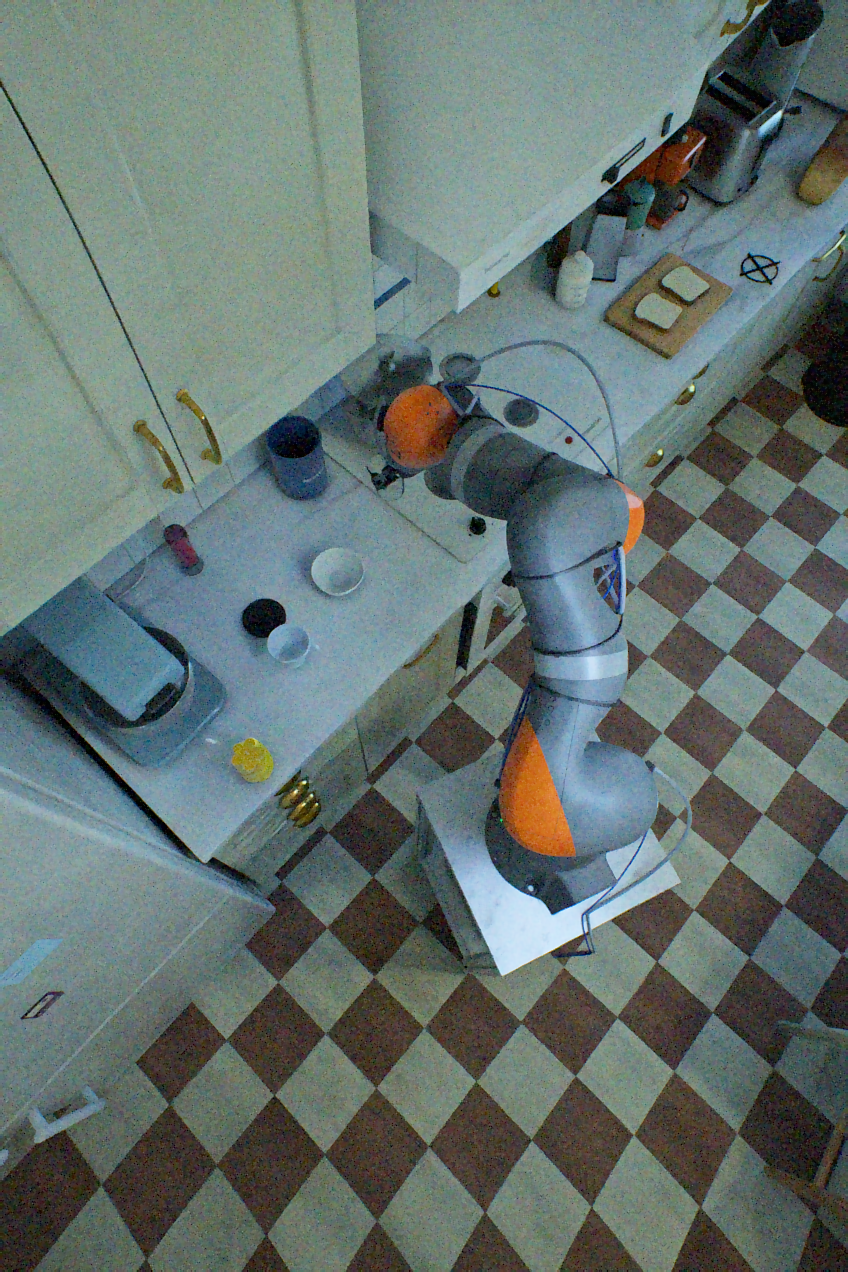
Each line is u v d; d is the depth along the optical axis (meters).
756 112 2.111
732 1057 2.185
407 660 1.674
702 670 2.656
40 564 1.036
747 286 2.136
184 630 1.668
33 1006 1.192
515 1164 2.069
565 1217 2.031
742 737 2.564
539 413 1.927
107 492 1.049
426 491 1.824
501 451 1.130
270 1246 1.994
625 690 2.617
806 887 2.377
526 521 1.003
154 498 1.125
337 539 1.772
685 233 2.212
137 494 1.091
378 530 1.786
